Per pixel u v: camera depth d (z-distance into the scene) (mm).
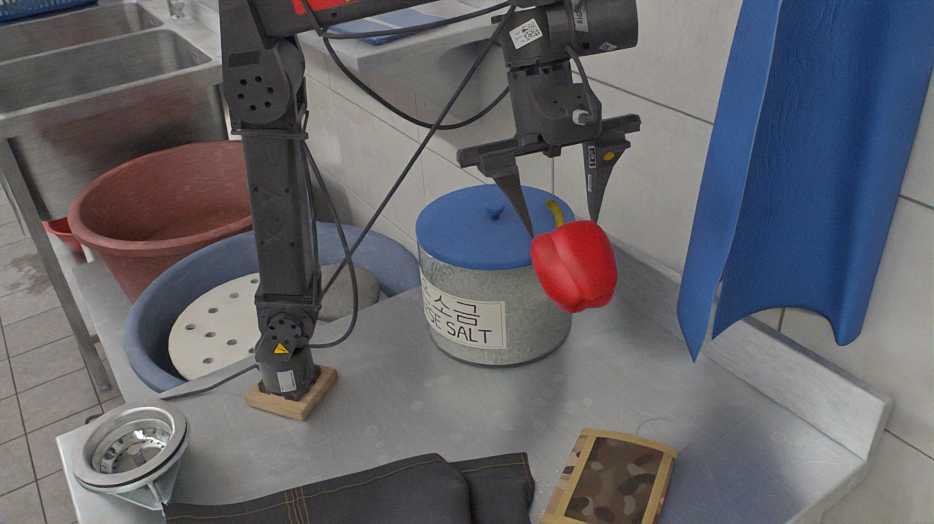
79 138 1888
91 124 1888
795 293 779
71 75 2233
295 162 707
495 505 719
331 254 1544
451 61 1144
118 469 762
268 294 787
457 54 1145
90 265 1941
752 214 706
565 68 649
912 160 648
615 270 675
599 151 672
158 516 751
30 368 2320
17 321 2540
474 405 856
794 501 718
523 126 665
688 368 885
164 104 1967
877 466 796
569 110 583
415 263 1389
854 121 639
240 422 856
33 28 2539
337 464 795
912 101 594
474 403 859
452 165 1367
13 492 1901
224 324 1366
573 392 864
